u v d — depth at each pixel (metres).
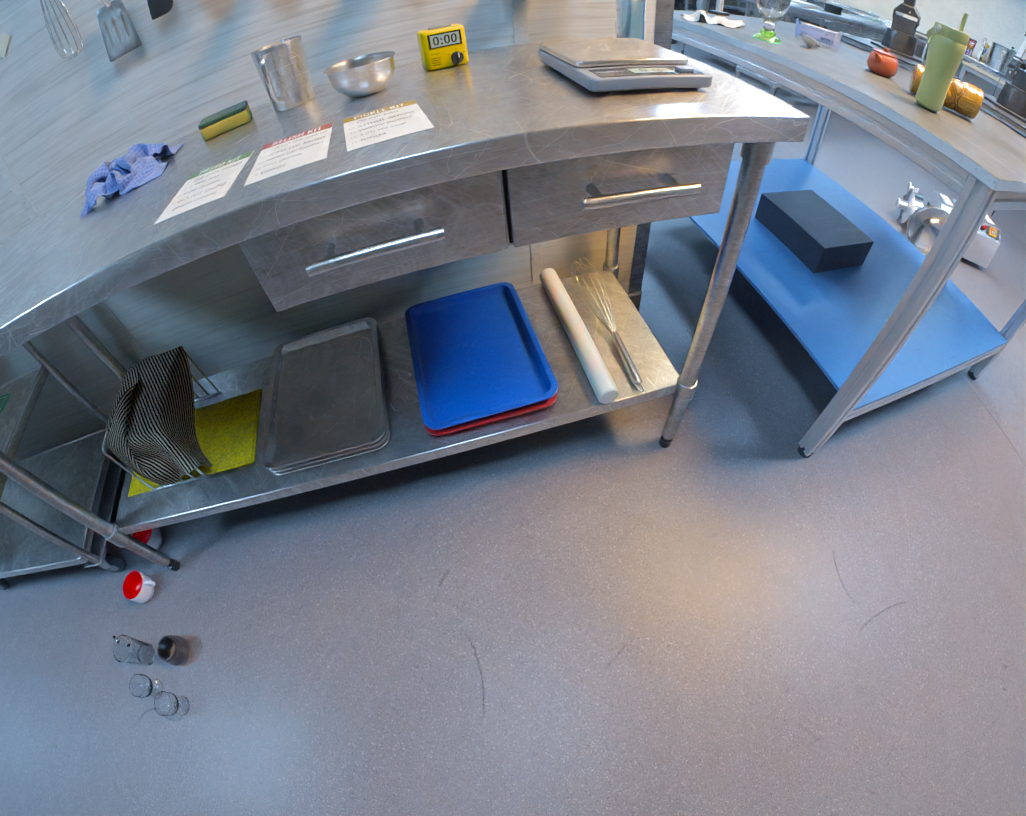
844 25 2.221
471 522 1.118
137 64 0.543
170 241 0.391
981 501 0.953
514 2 0.689
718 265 0.710
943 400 1.185
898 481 1.045
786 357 1.353
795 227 1.268
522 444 1.245
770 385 1.291
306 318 1.169
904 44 0.917
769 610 0.907
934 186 2.169
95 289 0.390
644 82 0.483
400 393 1.040
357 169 0.408
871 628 0.831
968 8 2.237
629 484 1.144
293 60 0.570
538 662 0.902
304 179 0.411
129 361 1.061
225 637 0.951
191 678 0.879
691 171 0.528
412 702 0.862
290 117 0.591
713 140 0.472
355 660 0.922
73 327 0.842
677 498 1.107
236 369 1.146
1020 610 0.732
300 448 0.931
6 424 0.770
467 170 0.442
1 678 0.785
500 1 0.683
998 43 2.143
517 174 0.482
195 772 0.730
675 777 0.720
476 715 0.840
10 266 0.494
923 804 0.538
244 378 1.121
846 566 0.935
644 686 0.847
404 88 0.596
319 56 0.679
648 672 0.865
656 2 0.726
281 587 1.034
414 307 1.144
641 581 0.991
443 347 1.078
